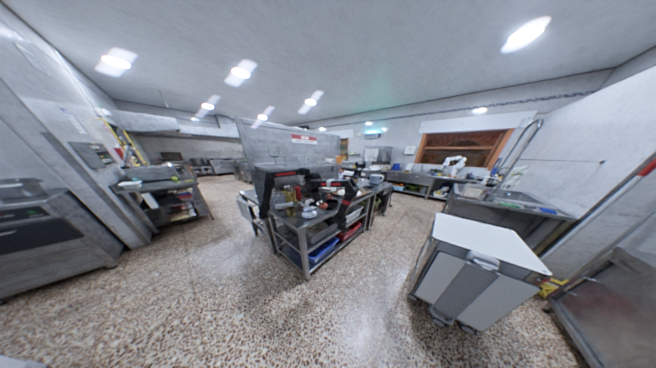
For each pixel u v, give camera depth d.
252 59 2.008
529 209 1.326
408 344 0.822
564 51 1.685
